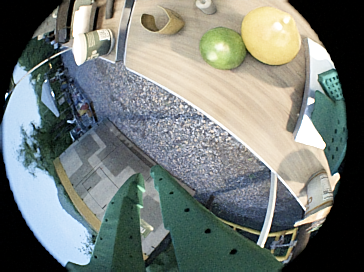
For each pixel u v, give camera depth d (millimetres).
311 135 67
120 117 2180
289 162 128
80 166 1728
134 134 2241
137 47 177
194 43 126
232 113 164
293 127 101
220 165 1340
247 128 161
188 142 1434
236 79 128
